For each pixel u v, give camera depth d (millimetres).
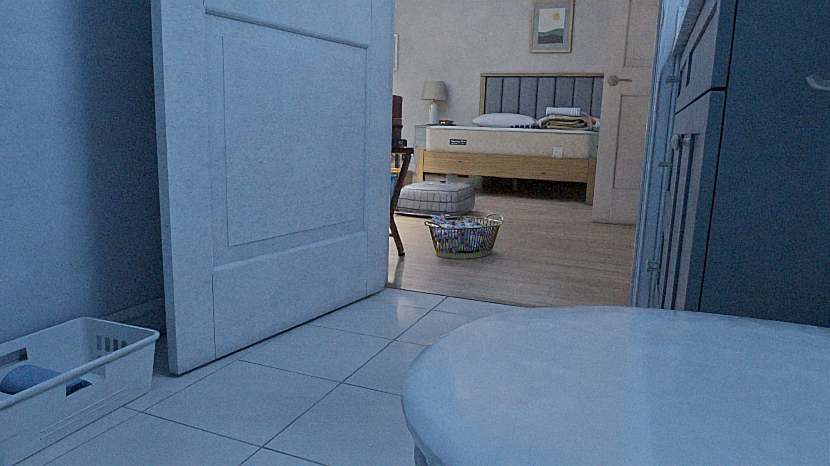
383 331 1700
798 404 324
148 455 1030
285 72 1530
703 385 346
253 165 1471
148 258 1545
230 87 1375
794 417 309
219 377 1358
